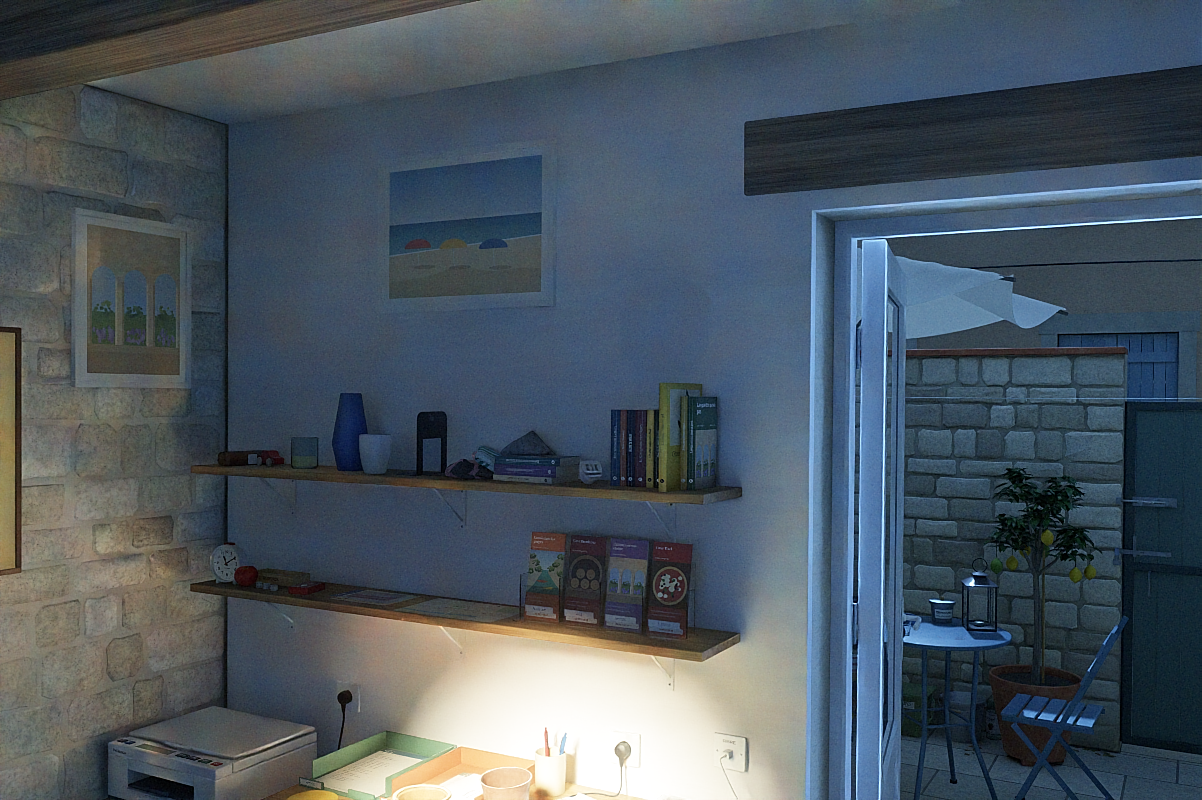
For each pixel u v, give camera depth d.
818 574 2.492
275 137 3.211
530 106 2.773
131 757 2.874
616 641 2.410
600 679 2.689
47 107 2.791
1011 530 5.107
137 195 3.034
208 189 3.251
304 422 3.166
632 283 2.634
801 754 2.437
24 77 2.300
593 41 2.502
